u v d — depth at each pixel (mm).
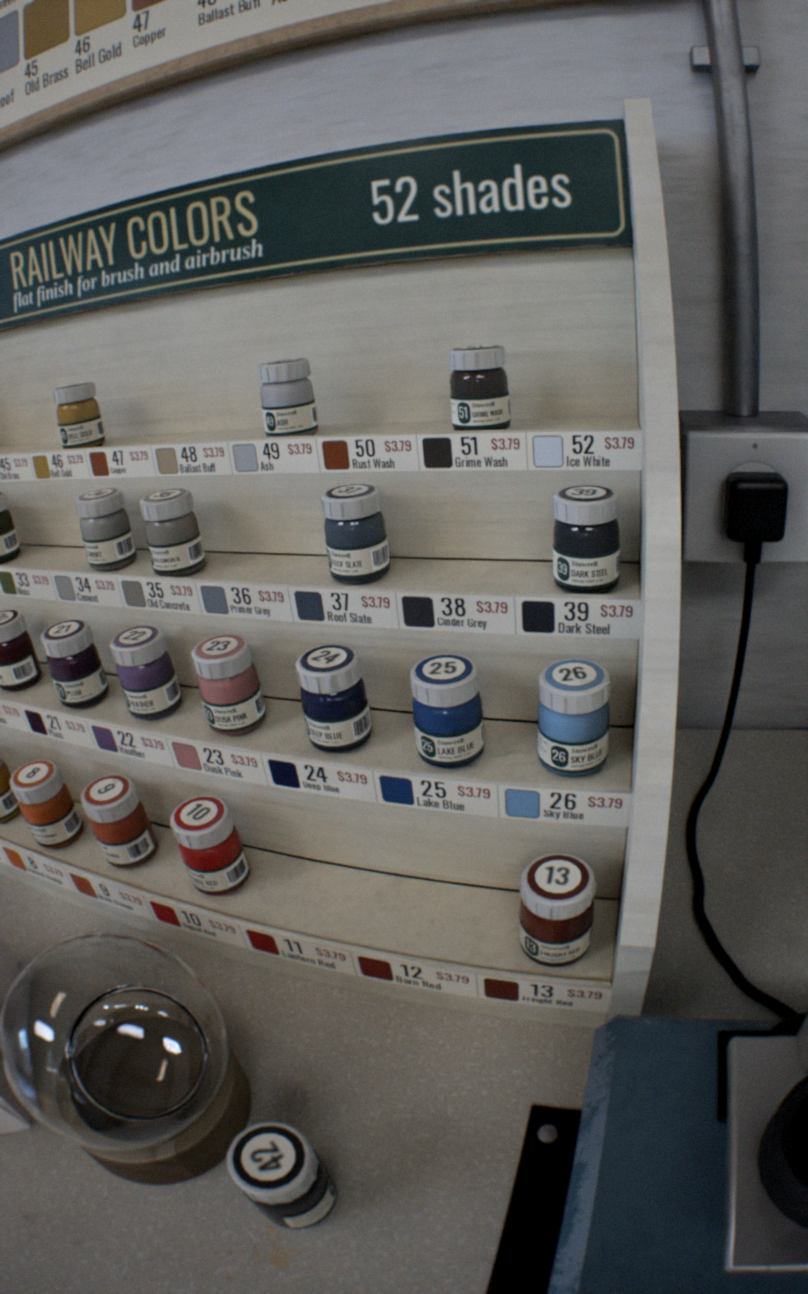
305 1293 162
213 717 375
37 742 414
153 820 405
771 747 474
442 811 333
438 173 402
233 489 447
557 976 284
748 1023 200
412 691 339
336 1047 283
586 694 307
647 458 278
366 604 375
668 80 377
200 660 364
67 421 487
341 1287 165
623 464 374
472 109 416
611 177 377
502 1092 254
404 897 343
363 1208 201
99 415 506
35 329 536
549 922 278
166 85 456
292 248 443
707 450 394
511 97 407
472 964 297
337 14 395
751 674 501
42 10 445
